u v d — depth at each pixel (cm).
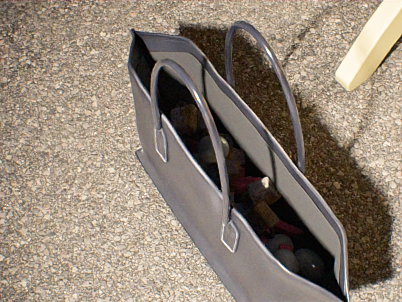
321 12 129.4
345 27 127.8
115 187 112.6
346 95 121.0
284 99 120.5
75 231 109.0
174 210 109.9
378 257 107.3
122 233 108.9
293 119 82.9
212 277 105.7
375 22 113.5
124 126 117.9
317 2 130.5
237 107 99.7
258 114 119.1
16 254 107.2
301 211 100.6
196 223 105.7
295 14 129.2
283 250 99.6
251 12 129.4
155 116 93.6
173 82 110.2
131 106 119.7
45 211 110.6
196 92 75.7
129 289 104.8
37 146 116.0
